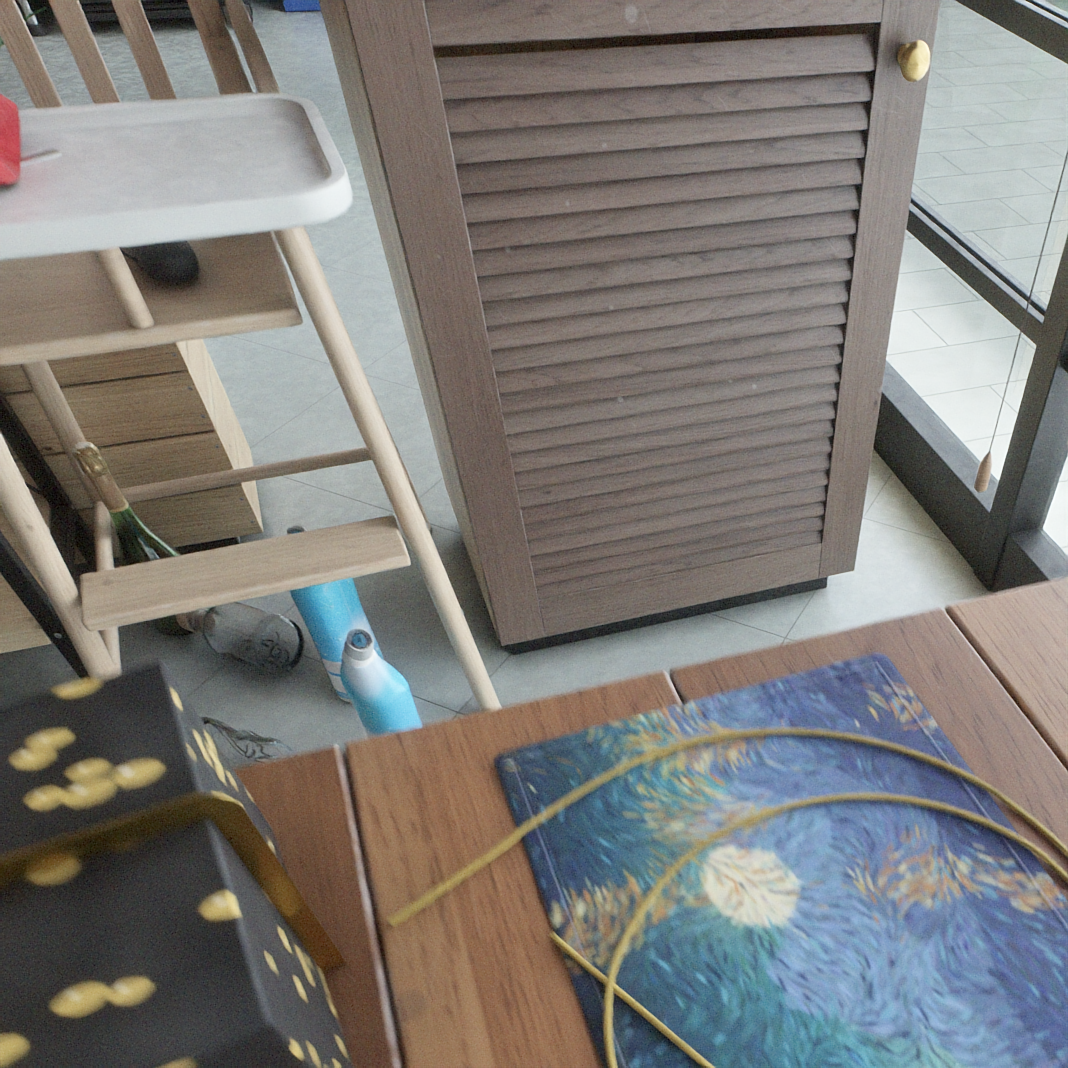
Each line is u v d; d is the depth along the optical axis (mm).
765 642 1570
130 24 1005
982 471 1366
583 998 329
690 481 1335
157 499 1529
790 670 435
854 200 1111
